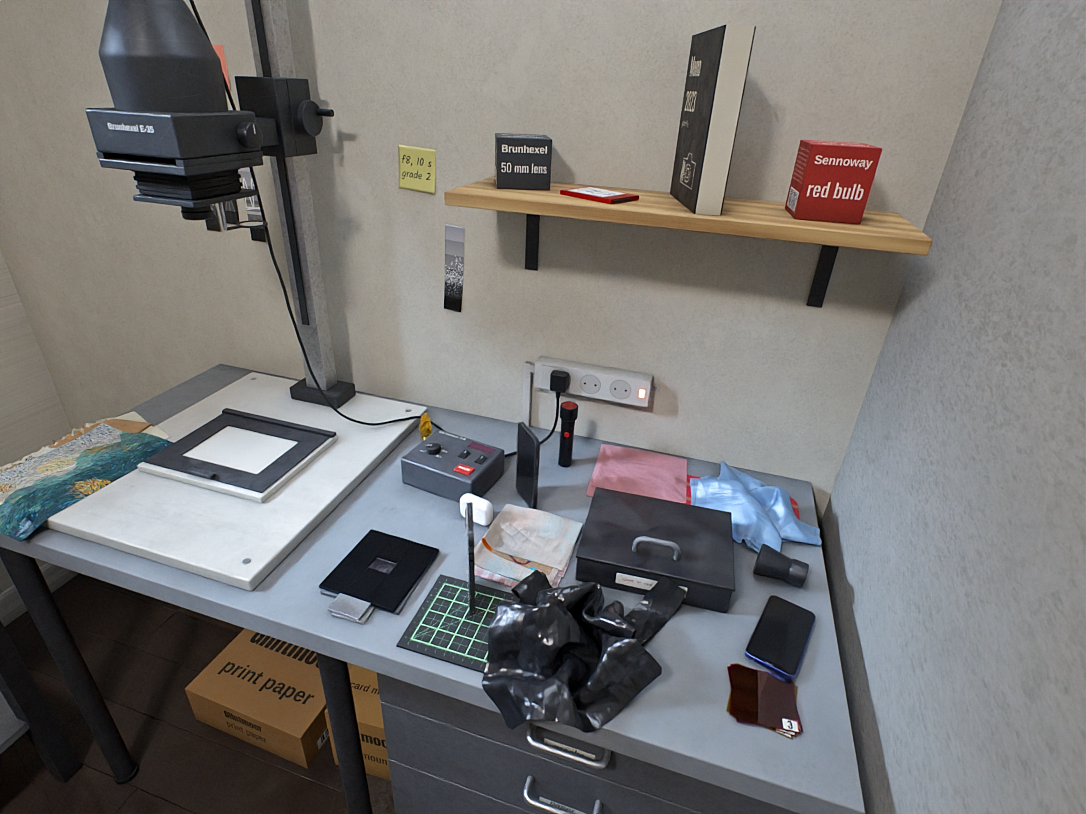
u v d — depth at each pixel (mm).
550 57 938
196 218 881
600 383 1128
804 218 798
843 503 1029
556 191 928
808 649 780
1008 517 522
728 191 945
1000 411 569
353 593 816
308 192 1088
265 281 1312
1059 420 476
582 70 932
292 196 1067
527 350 1187
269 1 925
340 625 782
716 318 1041
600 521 914
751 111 887
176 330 1466
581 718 677
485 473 1024
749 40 706
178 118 756
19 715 1228
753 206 880
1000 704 483
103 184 1331
